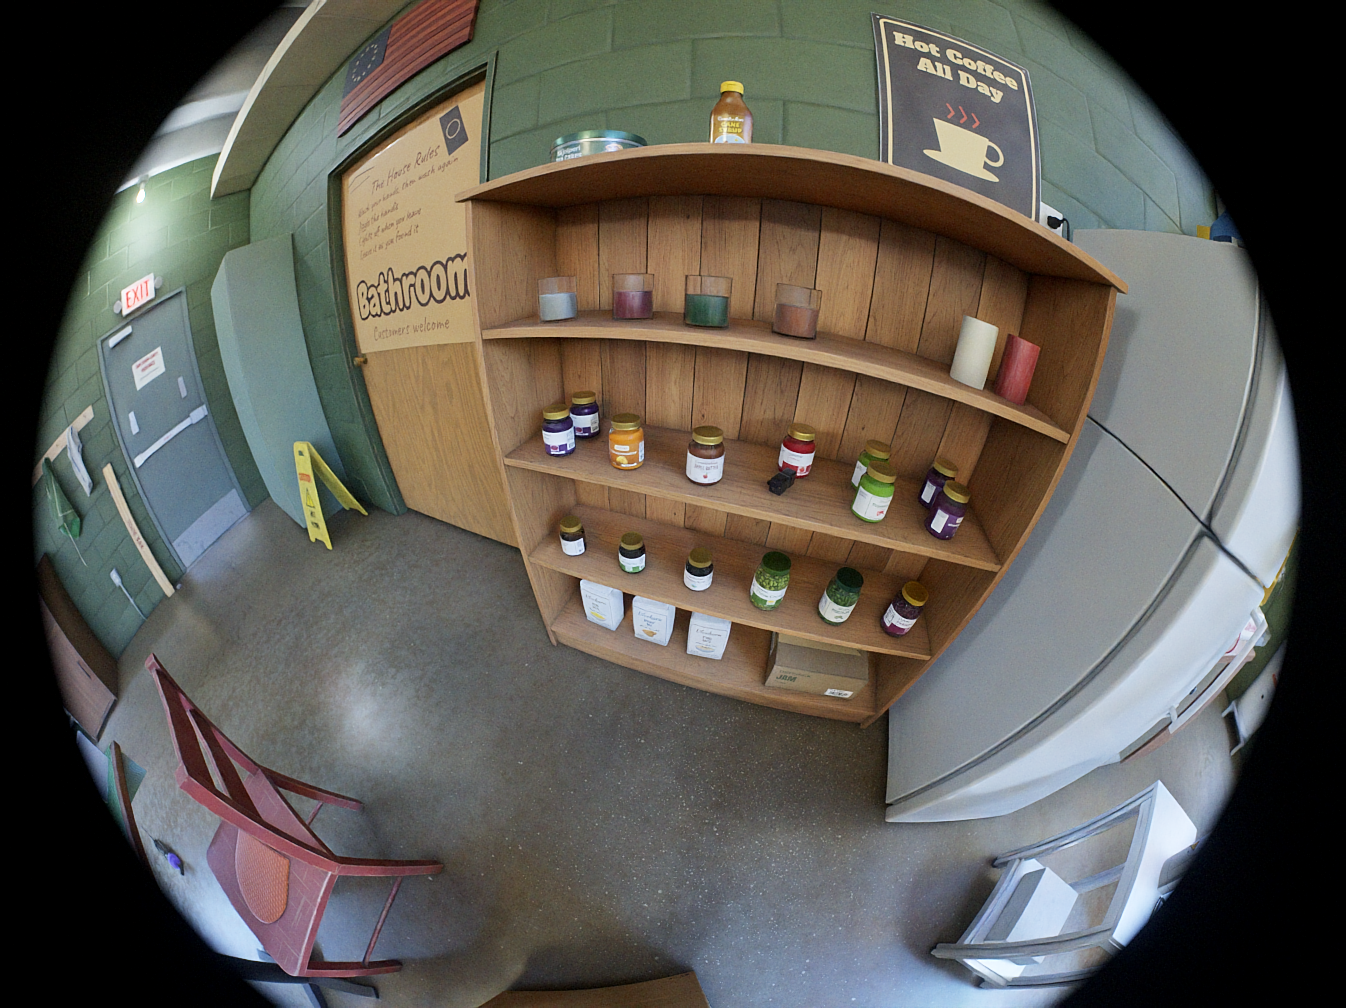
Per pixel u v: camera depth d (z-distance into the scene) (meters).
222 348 0.998
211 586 1.100
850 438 0.801
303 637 1.076
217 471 1.390
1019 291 0.448
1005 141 0.253
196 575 1.112
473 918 0.450
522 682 1.129
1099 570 0.310
